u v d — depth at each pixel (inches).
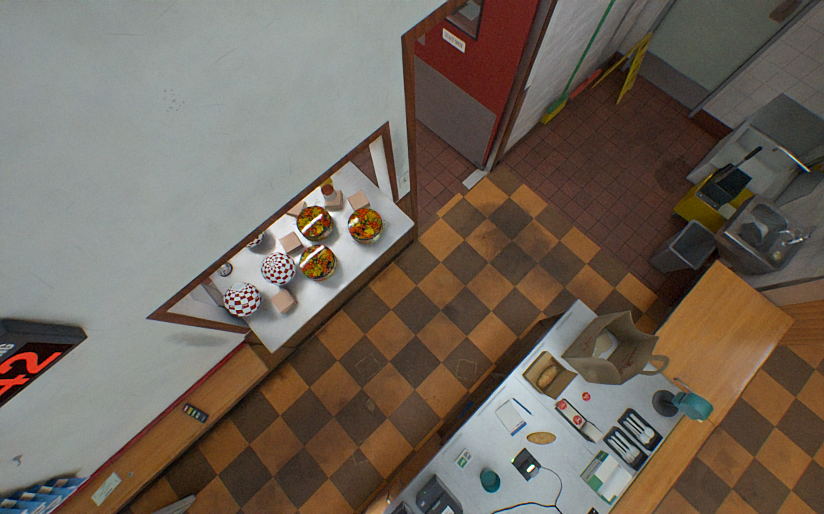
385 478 105.81
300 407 111.94
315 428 110.07
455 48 96.73
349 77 45.10
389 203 85.13
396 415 110.73
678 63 132.12
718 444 106.65
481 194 131.89
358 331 118.37
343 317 119.80
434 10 47.64
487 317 118.86
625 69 145.29
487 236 127.10
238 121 37.84
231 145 39.41
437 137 139.31
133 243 39.29
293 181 52.00
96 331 44.83
